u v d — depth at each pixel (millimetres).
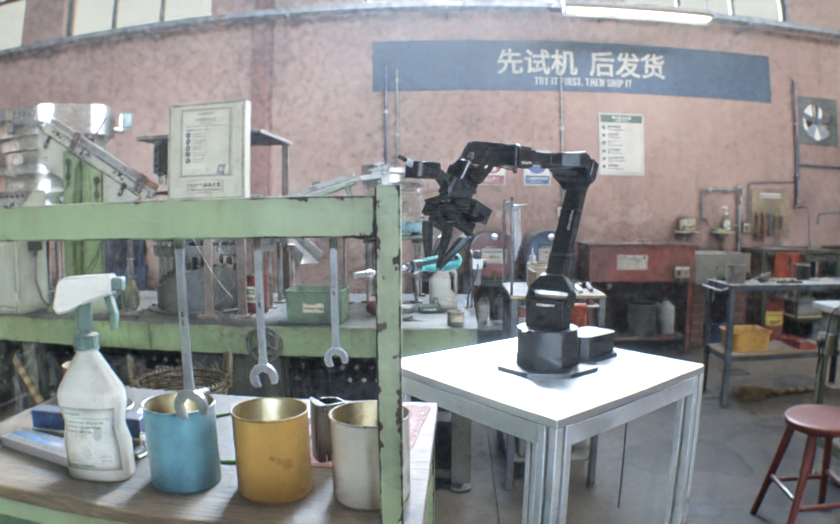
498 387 1066
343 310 2388
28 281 2467
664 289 5263
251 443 641
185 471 653
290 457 652
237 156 2421
